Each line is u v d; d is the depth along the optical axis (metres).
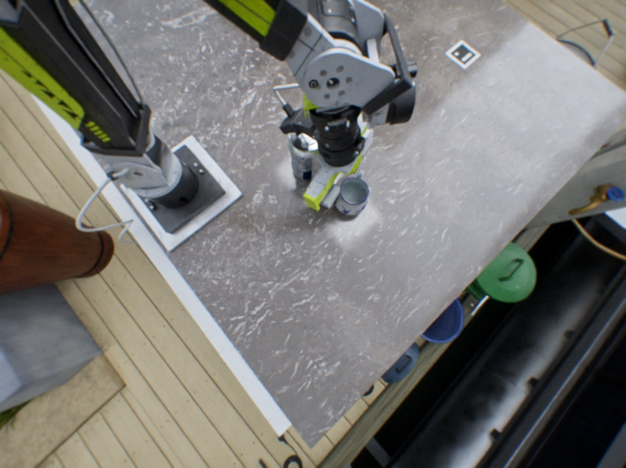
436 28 0.553
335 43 0.161
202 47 0.534
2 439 1.072
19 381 0.858
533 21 1.687
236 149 0.480
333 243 0.439
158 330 1.215
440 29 0.552
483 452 1.333
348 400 0.383
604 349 1.187
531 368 1.462
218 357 1.190
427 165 0.476
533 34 0.551
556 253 2.102
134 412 1.137
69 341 1.103
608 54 1.630
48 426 1.084
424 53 0.537
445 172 0.473
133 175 0.313
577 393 1.132
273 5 0.131
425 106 0.506
